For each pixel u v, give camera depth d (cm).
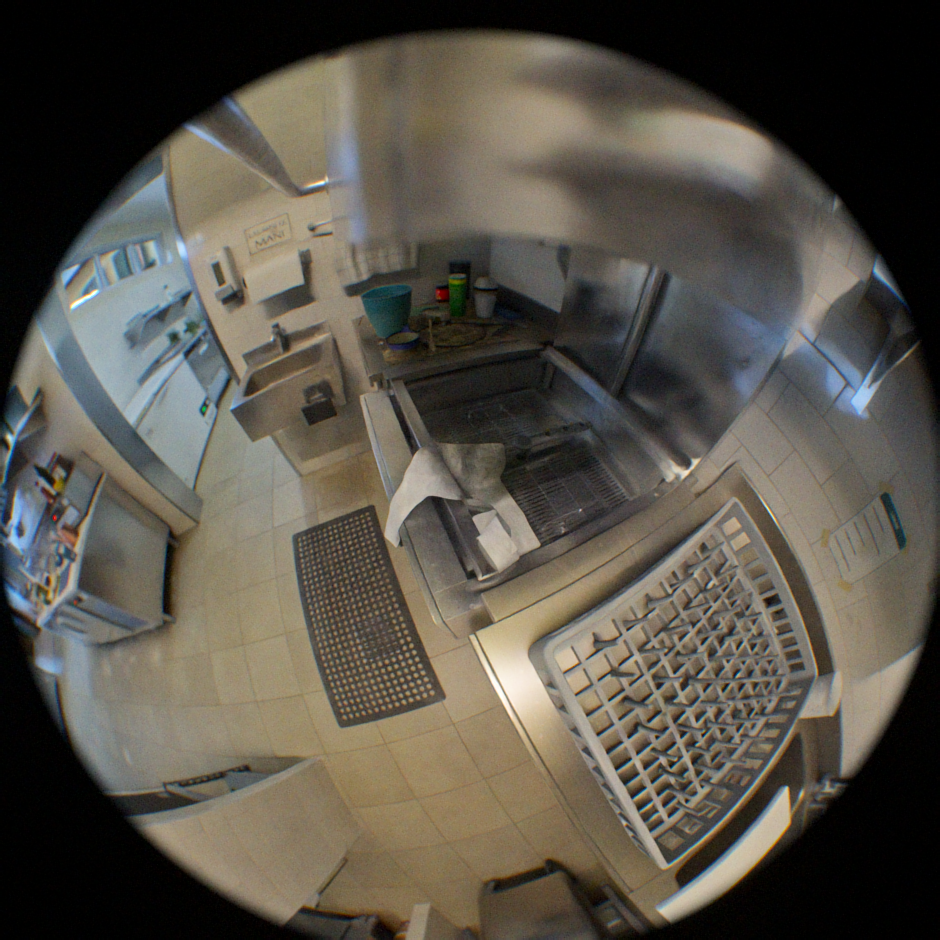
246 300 66.2
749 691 23.8
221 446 179.0
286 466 164.8
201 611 103.9
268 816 24.1
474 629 84.2
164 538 108.5
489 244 91.5
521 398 92.1
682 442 50.6
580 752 24.2
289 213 45.9
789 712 14.0
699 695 26.4
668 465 53.5
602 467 71.4
